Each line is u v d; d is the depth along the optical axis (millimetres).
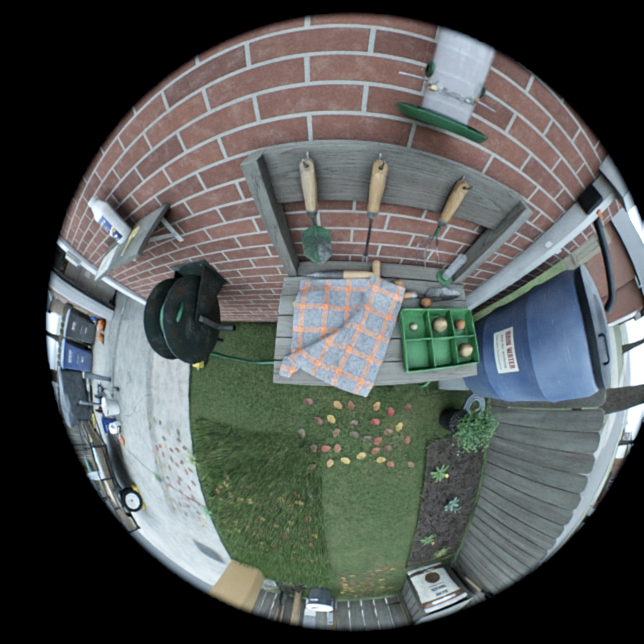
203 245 483
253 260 624
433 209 367
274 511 911
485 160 222
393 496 1043
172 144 114
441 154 245
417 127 196
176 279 565
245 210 390
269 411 1222
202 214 355
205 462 978
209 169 231
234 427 1143
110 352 1049
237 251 557
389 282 630
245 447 1067
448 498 1027
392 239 547
